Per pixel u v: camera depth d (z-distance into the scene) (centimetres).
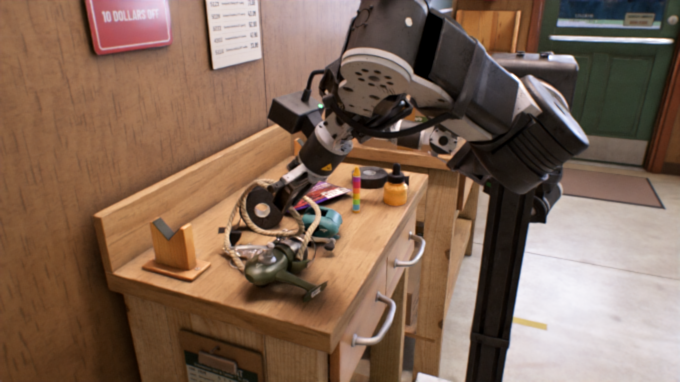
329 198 98.7
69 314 72.8
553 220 289.6
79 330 75.0
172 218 86.1
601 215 296.2
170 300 71.7
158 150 85.8
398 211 95.7
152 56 81.3
